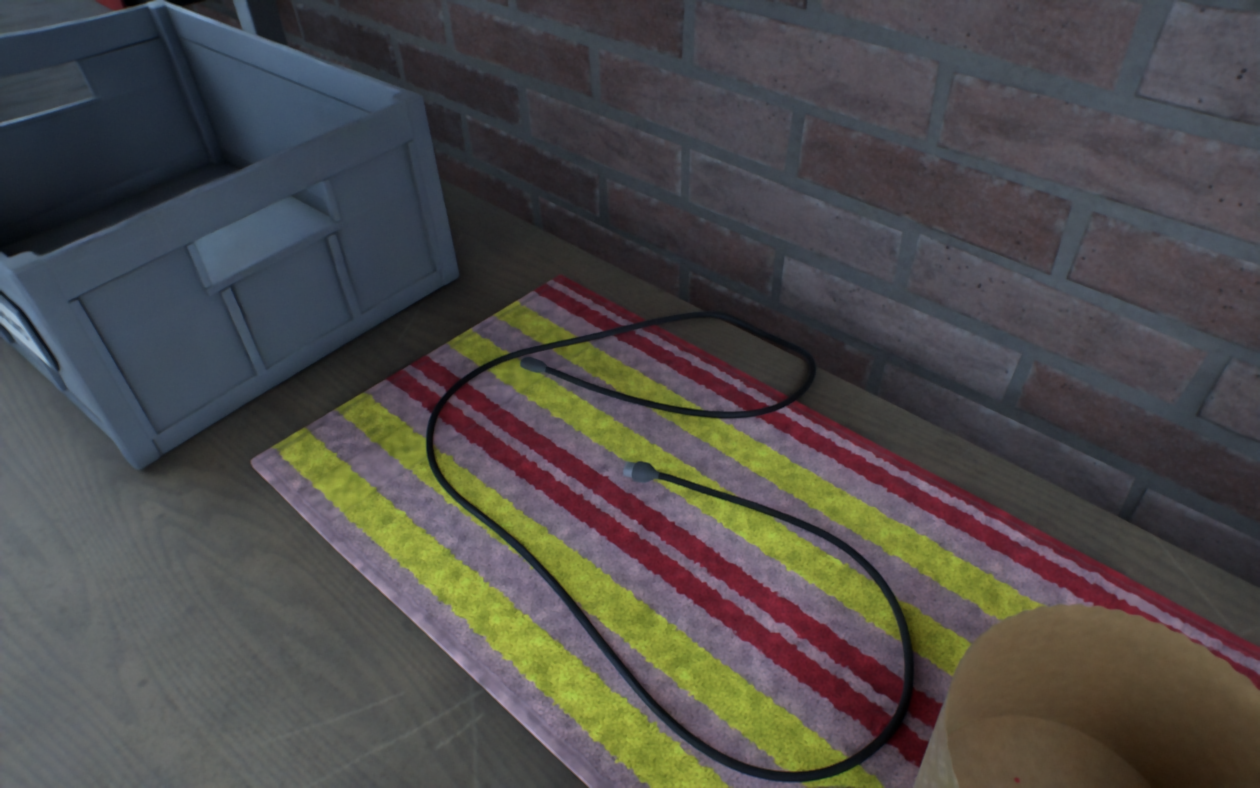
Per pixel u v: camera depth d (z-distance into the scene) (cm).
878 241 64.8
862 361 72.5
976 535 52.0
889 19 54.9
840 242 67.3
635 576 50.2
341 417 60.9
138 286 52.1
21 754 43.2
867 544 51.7
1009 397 64.5
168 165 87.7
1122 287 53.6
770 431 59.1
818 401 61.9
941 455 57.7
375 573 50.7
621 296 72.2
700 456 57.4
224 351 59.0
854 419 60.5
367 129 60.0
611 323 68.7
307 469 57.2
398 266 68.3
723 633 47.3
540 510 54.1
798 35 60.0
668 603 48.8
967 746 42.1
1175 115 46.7
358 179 61.8
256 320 60.0
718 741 42.7
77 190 81.7
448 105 95.1
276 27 94.7
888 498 54.4
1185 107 46.0
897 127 58.5
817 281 71.0
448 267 72.1
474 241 79.1
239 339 59.6
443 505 54.6
